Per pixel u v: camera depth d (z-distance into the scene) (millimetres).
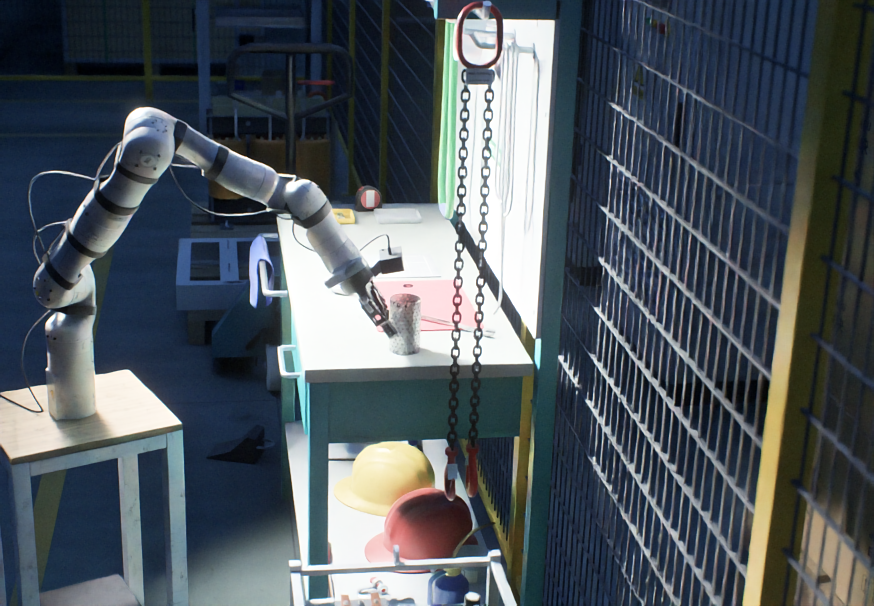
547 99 2576
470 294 3120
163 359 5052
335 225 2666
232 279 5199
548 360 2744
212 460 4281
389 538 3234
